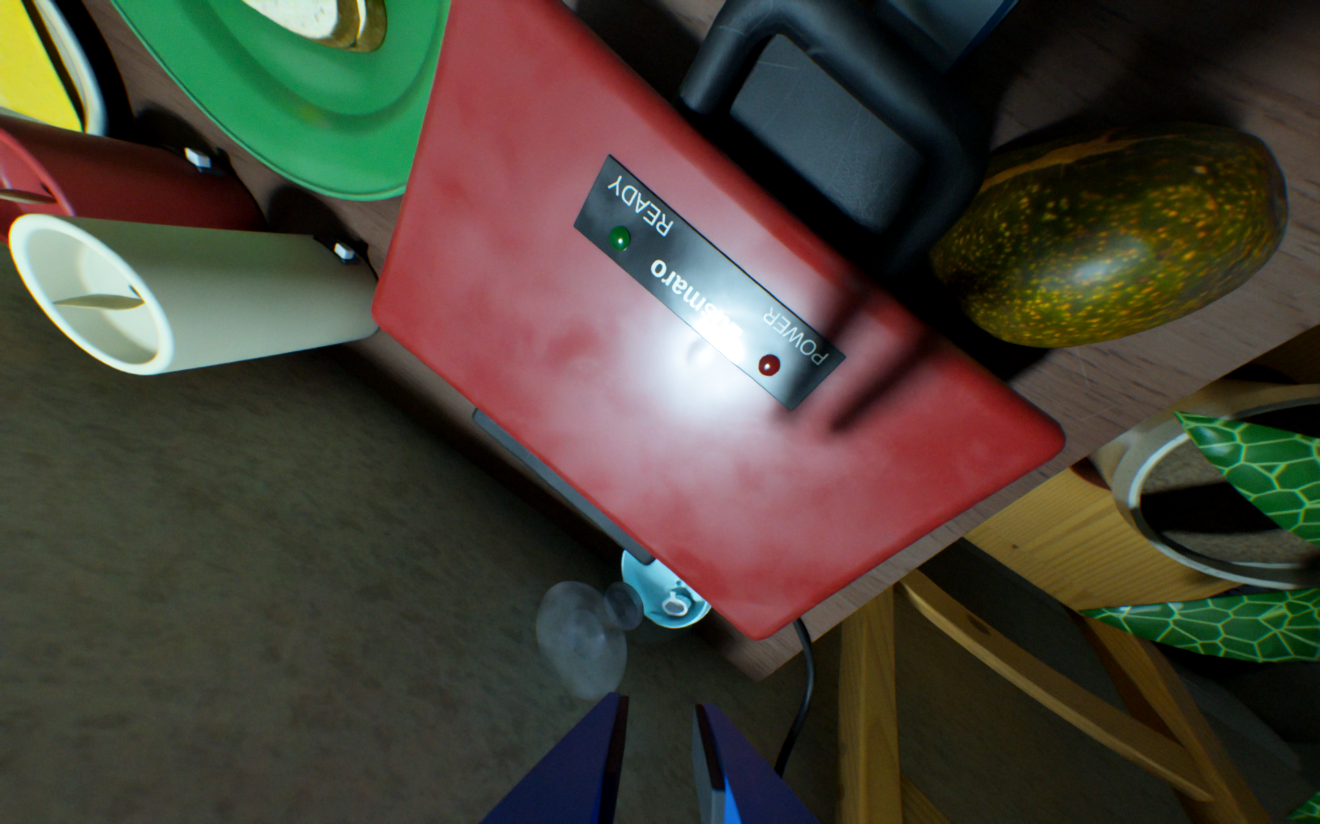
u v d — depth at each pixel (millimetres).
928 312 244
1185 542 460
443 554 340
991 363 244
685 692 362
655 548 238
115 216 299
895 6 181
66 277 268
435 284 220
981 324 188
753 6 163
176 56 308
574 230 189
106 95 362
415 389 381
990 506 271
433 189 202
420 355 241
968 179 162
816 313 171
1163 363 226
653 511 229
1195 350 222
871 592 316
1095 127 205
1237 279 154
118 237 246
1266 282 209
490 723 279
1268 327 214
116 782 210
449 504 374
